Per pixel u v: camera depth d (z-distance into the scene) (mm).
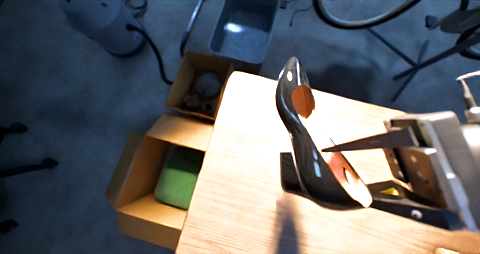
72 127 1207
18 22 1389
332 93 1282
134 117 1227
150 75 1299
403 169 180
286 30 1398
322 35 1391
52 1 1436
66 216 1083
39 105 1239
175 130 920
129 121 1220
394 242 415
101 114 1229
